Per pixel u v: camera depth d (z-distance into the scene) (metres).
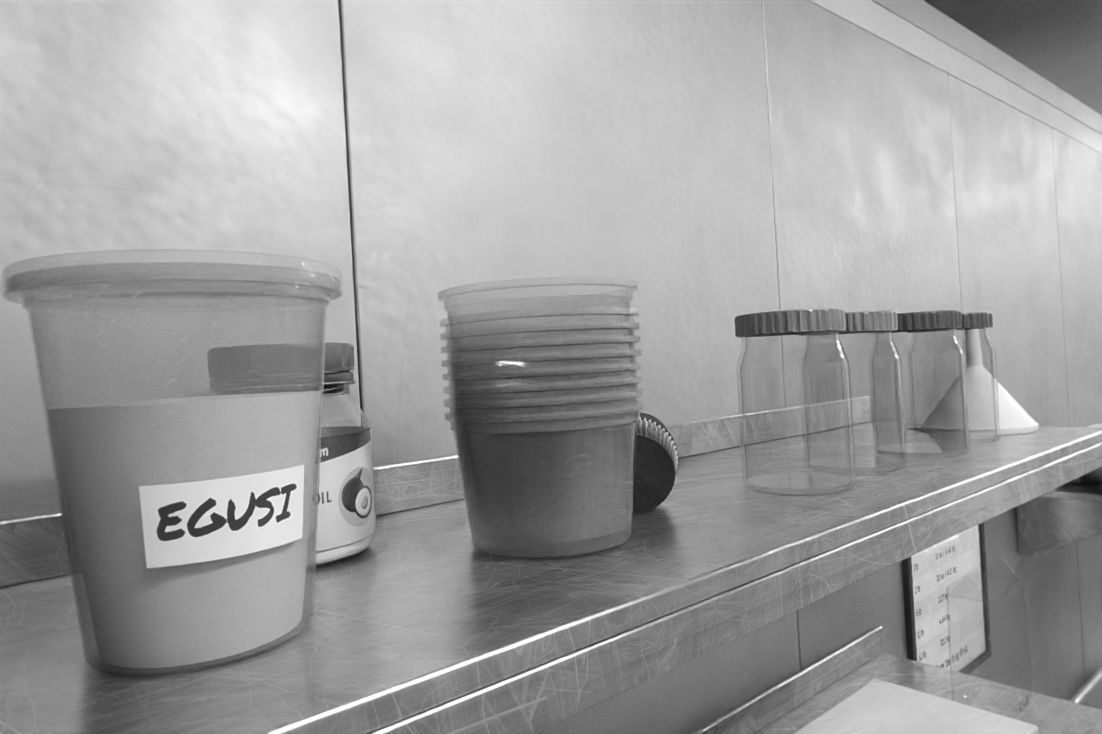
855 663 0.941
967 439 0.722
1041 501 1.311
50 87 0.410
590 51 0.686
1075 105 1.697
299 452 0.284
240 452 0.260
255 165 0.482
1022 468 0.611
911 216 1.113
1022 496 0.608
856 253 0.998
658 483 0.479
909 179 1.114
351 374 0.420
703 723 0.751
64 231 0.412
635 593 0.317
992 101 1.353
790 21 0.914
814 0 0.954
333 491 0.388
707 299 0.784
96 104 0.425
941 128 1.199
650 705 0.702
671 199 0.752
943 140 1.202
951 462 0.619
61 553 0.400
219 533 0.255
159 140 0.445
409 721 0.239
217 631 0.257
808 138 0.930
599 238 0.683
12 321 0.395
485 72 0.606
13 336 0.395
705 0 0.803
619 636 0.302
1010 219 1.389
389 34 0.550
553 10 0.658
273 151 0.490
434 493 0.552
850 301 0.982
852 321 0.586
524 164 0.629
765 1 0.879
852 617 0.952
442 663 0.252
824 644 0.906
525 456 0.377
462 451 0.399
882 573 1.009
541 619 0.291
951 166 1.219
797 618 0.872
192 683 0.247
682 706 0.732
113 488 0.249
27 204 0.401
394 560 0.395
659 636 0.317
